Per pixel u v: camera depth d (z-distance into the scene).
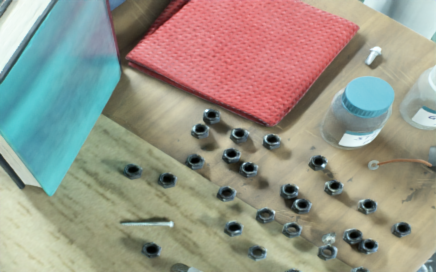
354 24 0.731
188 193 0.659
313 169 0.674
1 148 0.546
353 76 0.720
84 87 0.600
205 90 0.692
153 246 0.631
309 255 0.639
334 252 0.629
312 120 0.698
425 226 0.657
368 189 0.670
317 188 0.669
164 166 0.669
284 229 0.637
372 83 0.607
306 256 0.638
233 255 0.637
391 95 0.603
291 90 0.697
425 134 0.696
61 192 0.655
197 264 0.632
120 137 0.680
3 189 0.654
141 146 0.677
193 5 0.734
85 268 0.627
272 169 0.675
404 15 0.808
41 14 0.463
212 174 0.671
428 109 0.650
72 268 0.626
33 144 0.543
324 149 0.686
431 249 0.648
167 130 0.688
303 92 0.700
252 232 0.646
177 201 0.656
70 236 0.638
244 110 0.686
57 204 0.650
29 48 0.458
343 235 0.649
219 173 0.672
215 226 0.647
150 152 0.675
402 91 0.715
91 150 0.673
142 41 0.718
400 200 0.667
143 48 0.707
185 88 0.701
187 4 0.734
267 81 0.700
